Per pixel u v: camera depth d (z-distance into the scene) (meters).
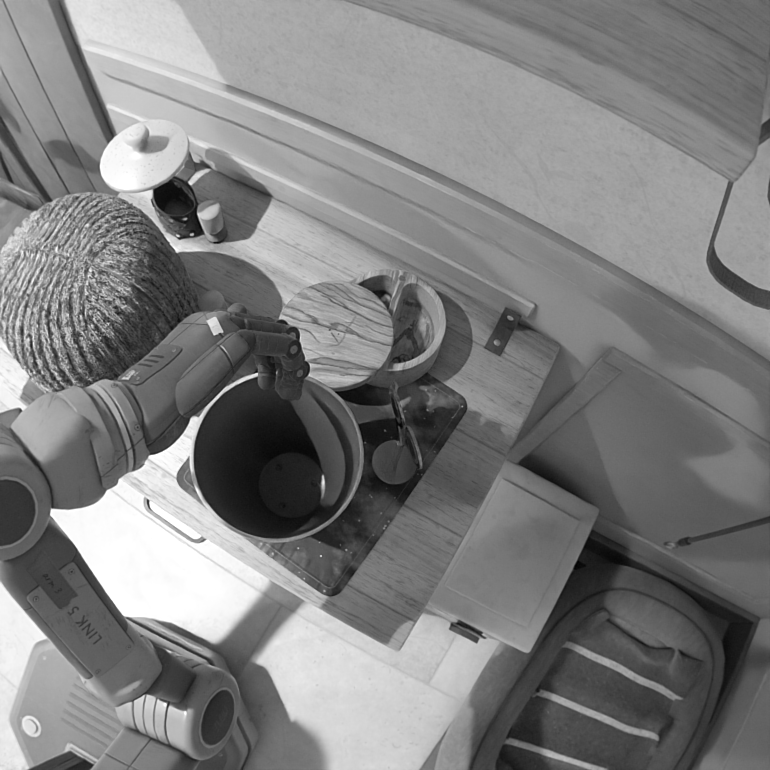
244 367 0.710
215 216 0.711
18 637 1.250
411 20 0.238
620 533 1.242
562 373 0.803
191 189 0.740
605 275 0.563
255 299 0.741
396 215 0.694
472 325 0.744
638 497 1.022
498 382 0.720
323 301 0.670
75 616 0.333
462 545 1.034
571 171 0.493
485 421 0.703
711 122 0.205
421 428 0.695
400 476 0.668
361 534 0.650
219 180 0.802
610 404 0.801
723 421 0.666
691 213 0.453
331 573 0.634
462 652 1.322
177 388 0.359
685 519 0.992
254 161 0.743
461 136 0.528
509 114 0.474
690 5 0.237
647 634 1.278
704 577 1.185
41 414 0.318
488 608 0.995
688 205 0.448
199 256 0.758
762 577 1.025
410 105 0.525
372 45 0.479
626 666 1.245
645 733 1.167
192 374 0.364
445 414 0.702
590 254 0.567
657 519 1.062
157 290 0.569
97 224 0.531
